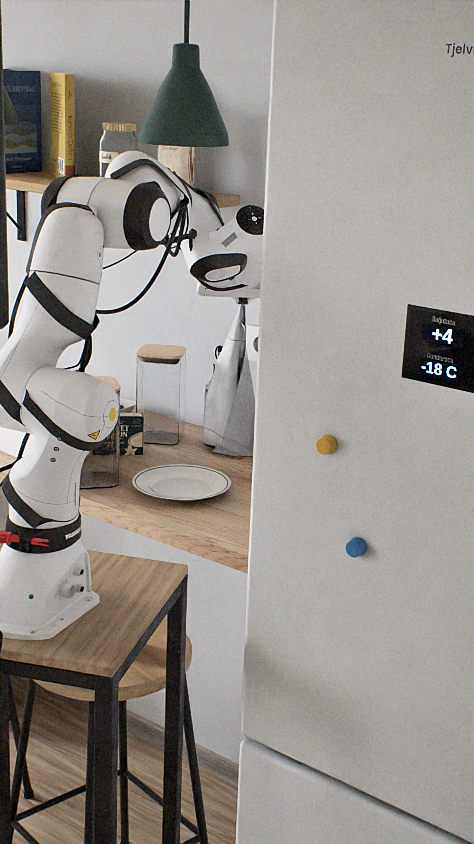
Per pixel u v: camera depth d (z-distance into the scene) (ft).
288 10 4.996
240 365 8.274
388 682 5.463
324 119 5.004
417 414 5.041
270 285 5.376
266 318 5.432
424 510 5.128
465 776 5.310
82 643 5.721
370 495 5.289
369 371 5.145
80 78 8.938
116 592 6.269
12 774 9.599
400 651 5.380
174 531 6.987
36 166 9.192
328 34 4.902
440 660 5.253
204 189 8.433
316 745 5.830
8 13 9.257
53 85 8.686
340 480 5.375
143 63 8.525
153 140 6.867
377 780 5.636
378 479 5.243
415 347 4.969
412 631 5.313
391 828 5.648
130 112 8.704
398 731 5.490
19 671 5.650
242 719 6.118
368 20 4.774
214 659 9.434
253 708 6.045
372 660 5.492
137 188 5.925
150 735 10.082
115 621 5.952
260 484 5.679
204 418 8.388
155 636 7.524
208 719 9.632
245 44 7.940
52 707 10.584
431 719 5.357
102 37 8.712
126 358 9.298
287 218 5.235
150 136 6.881
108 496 7.465
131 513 7.206
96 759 5.676
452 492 5.020
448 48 4.586
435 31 4.606
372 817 5.707
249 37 7.907
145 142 6.921
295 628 5.745
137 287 9.054
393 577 5.311
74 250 5.713
